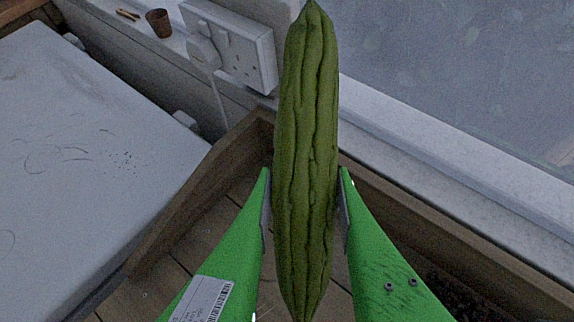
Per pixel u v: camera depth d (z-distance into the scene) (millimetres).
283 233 166
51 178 581
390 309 103
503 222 381
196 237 488
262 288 440
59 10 986
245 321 106
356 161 452
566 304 314
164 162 583
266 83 410
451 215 393
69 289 469
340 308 419
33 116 676
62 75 747
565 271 345
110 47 887
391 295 107
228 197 529
